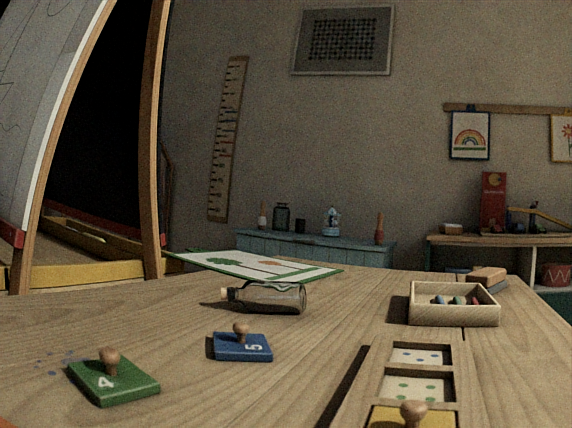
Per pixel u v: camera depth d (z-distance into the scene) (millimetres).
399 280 683
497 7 2358
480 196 2119
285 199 2257
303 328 358
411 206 2156
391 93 2318
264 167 2320
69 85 355
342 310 448
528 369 269
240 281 524
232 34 2578
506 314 454
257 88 2448
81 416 103
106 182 565
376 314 443
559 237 1631
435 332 381
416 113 2271
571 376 243
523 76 2238
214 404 172
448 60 2319
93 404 120
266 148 2346
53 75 354
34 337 152
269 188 2286
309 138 2322
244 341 270
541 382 239
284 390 214
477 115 2195
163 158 2290
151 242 526
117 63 567
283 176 2291
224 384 202
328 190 2237
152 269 525
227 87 2470
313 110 2359
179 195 2359
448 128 2228
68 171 586
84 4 403
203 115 2464
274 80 2443
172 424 135
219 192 2310
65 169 588
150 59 533
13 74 382
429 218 2129
